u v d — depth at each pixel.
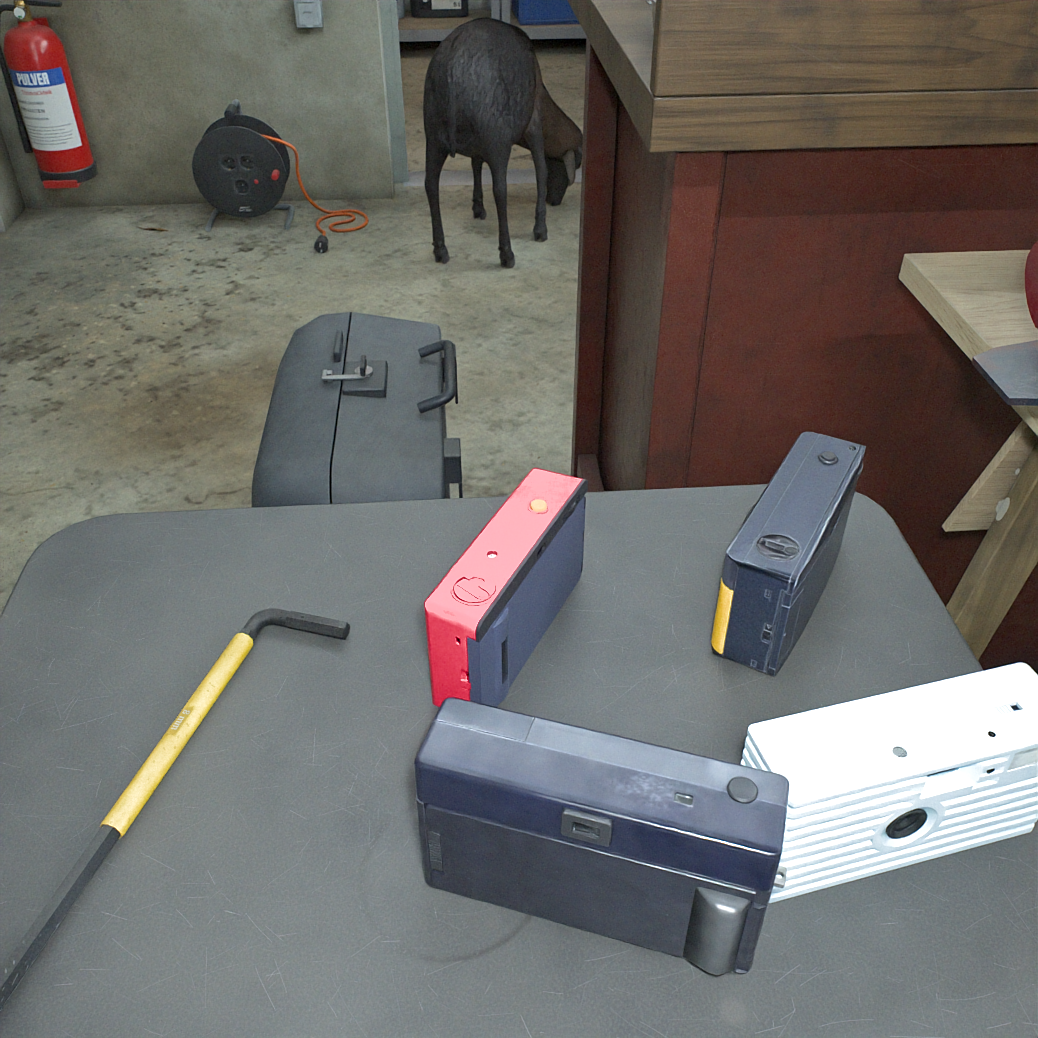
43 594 0.511
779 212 0.875
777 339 0.953
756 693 0.459
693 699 0.456
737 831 0.316
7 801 0.412
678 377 0.924
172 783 0.419
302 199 2.974
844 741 0.358
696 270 0.860
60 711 0.450
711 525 0.557
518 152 3.328
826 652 0.479
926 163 0.858
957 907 0.375
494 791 0.332
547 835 0.336
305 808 0.409
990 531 0.853
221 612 0.501
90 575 0.523
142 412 2.038
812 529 0.453
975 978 0.353
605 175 1.327
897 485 1.076
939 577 1.166
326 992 0.349
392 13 2.797
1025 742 0.358
